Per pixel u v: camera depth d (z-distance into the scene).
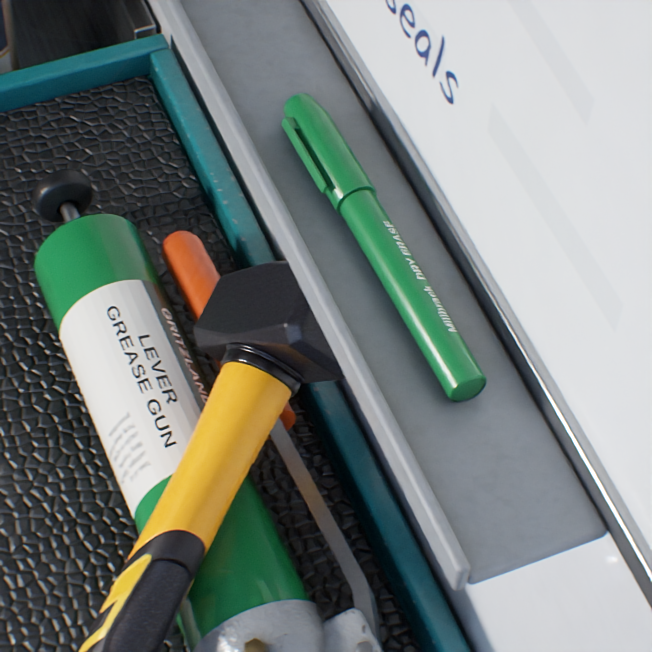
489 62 0.493
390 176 0.579
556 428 0.512
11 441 0.771
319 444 0.777
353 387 0.523
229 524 0.682
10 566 0.729
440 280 0.550
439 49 0.528
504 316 0.531
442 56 0.528
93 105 0.913
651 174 0.414
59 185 0.819
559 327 0.499
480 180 0.527
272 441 0.777
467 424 0.514
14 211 0.862
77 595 0.721
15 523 0.743
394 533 0.730
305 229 0.562
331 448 0.773
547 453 0.508
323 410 0.771
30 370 0.797
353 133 0.592
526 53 0.465
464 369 0.511
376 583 0.731
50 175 0.822
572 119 0.449
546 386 0.514
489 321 0.541
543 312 0.508
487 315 0.543
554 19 0.441
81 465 0.764
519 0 0.459
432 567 0.732
